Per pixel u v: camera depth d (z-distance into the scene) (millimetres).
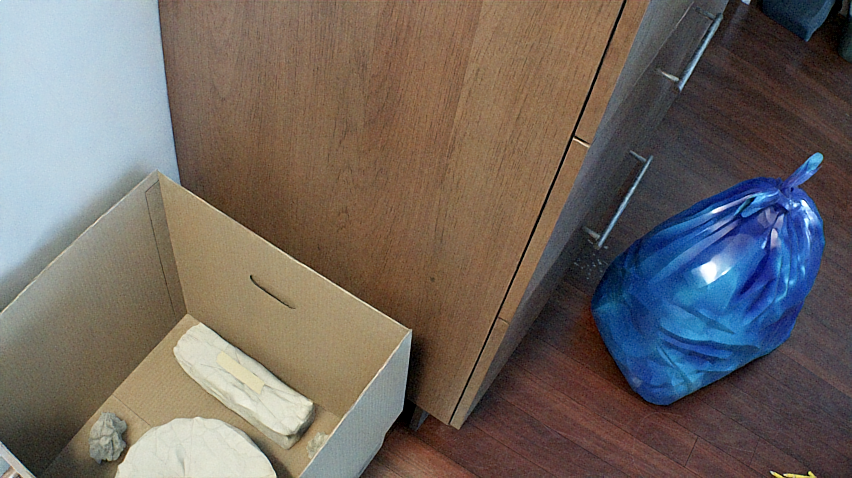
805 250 1210
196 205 1028
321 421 1259
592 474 1275
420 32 681
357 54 750
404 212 882
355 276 1046
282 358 1224
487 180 764
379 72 749
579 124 648
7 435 951
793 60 2366
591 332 1475
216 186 1118
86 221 1009
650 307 1262
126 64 909
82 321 1028
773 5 2498
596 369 1421
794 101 2183
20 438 989
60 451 1126
